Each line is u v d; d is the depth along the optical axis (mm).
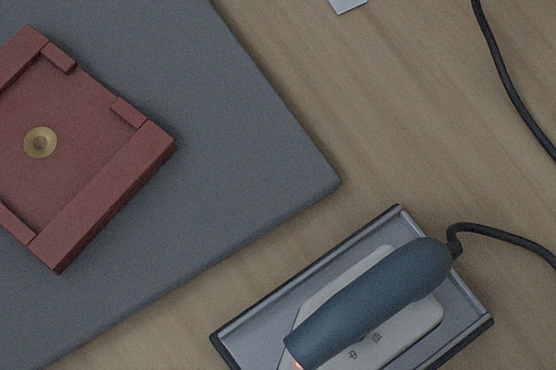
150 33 460
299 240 433
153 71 452
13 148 428
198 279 426
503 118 456
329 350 332
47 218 415
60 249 404
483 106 459
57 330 404
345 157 448
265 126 441
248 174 432
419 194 441
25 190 420
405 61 468
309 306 387
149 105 445
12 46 442
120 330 416
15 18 464
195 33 460
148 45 458
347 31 474
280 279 426
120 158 420
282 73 465
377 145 451
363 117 456
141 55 456
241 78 451
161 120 442
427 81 464
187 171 433
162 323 418
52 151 427
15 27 462
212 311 420
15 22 463
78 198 413
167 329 417
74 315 407
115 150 428
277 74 465
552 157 446
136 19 463
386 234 423
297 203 427
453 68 467
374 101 459
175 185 430
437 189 442
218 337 410
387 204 439
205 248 419
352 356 378
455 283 410
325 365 377
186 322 418
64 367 410
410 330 383
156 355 412
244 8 479
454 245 390
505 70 455
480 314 405
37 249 404
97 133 431
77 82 441
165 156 428
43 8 466
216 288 424
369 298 331
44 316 407
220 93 448
